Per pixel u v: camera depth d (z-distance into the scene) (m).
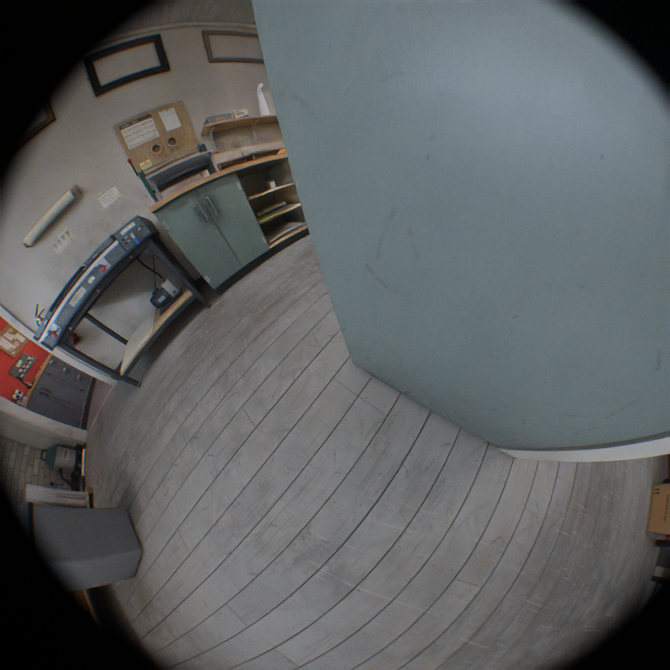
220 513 0.306
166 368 0.736
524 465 0.341
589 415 0.102
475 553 0.204
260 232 1.156
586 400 0.100
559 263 0.070
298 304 0.933
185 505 0.285
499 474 0.351
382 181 0.115
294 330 0.815
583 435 0.122
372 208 0.144
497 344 0.167
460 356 0.231
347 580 0.200
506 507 0.274
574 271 0.064
